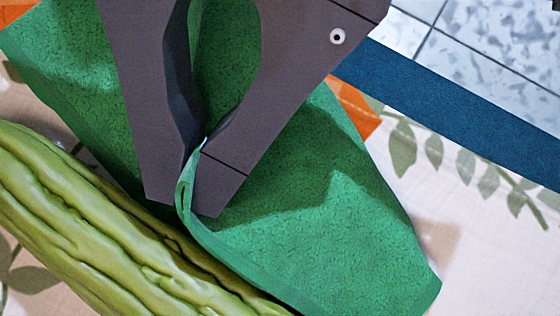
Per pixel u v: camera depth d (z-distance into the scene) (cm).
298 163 32.6
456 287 34.8
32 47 35.3
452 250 35.0
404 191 35.3
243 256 30.9
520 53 111.3
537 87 110.7
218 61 32.6
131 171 35.2
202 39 32.9
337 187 32.9
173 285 31.0
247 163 29.1
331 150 33.2
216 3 33.3
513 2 112.2
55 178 32.1
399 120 35.7
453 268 34.9
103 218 31.7
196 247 32.2
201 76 32.4
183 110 29.9
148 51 28.3
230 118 29.3
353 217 33.1
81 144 35.7
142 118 29.2
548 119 110.1
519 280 34.8
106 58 35.6
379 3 26.5
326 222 32.6
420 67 36.1
